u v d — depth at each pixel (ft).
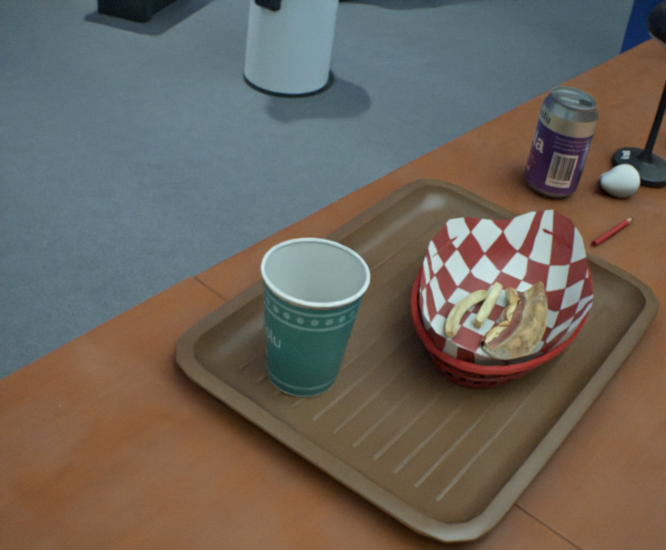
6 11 10.002
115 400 2.369
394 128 8.594
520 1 11.962
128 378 2.438
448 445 2.364
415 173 3.429
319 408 2.421
